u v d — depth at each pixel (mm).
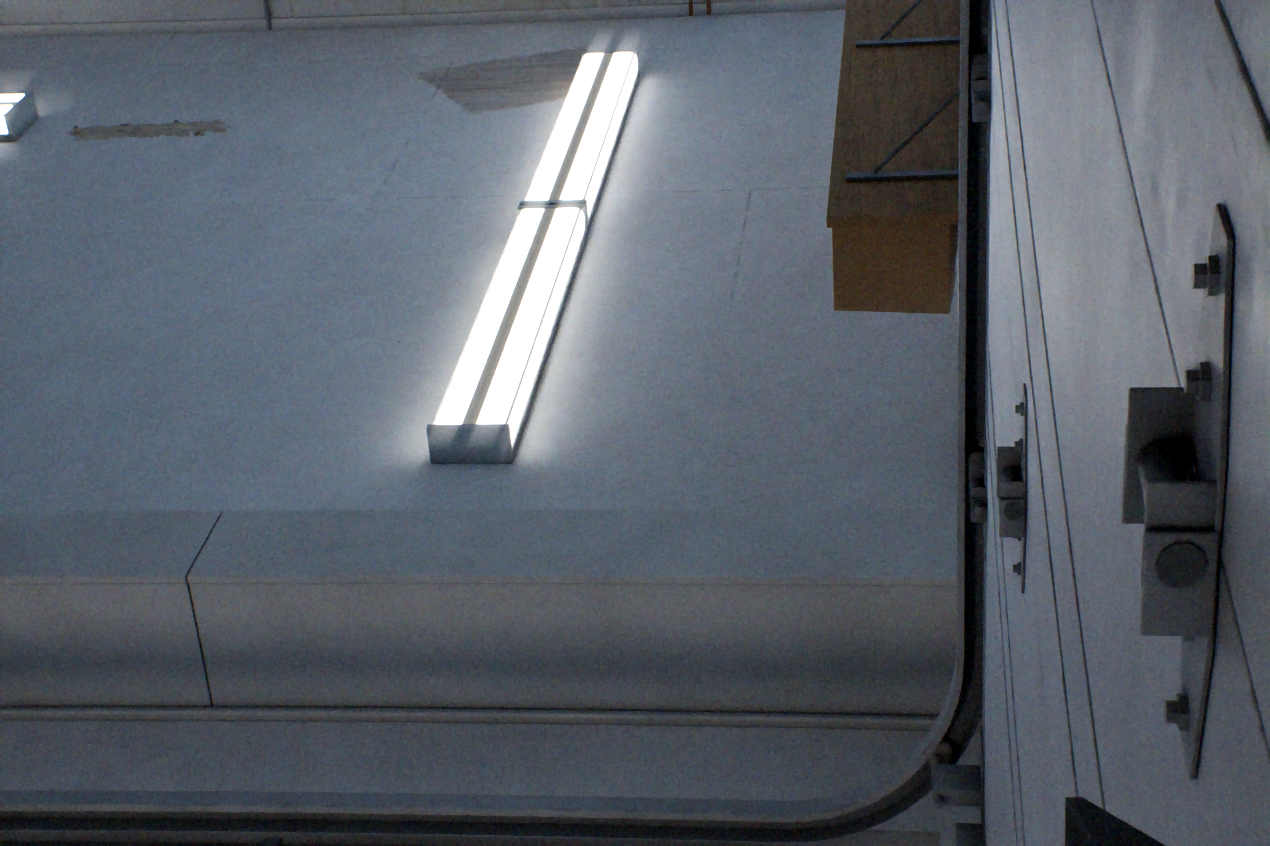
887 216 3821
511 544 3727
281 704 3844
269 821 3227
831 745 3636
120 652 3834
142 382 5110
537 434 4709
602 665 3704
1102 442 953
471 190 6024
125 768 3760
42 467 4774
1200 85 627
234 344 5255
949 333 4972
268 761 3738
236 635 3782
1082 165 1064
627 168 6071
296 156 6378
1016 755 1854
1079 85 1085
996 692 2397
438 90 6800
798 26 7053
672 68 6796
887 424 4612
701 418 4709
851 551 3611
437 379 4991
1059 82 1238
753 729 3694
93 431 4907
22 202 6219
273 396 4986
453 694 3780
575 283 5404
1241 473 547
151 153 6498
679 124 6347
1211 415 585
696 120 6364
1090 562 1025
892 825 3441
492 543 3735
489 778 3637
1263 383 513
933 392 4723
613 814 3095
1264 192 504
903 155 4066
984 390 2714
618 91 6396
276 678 3817
